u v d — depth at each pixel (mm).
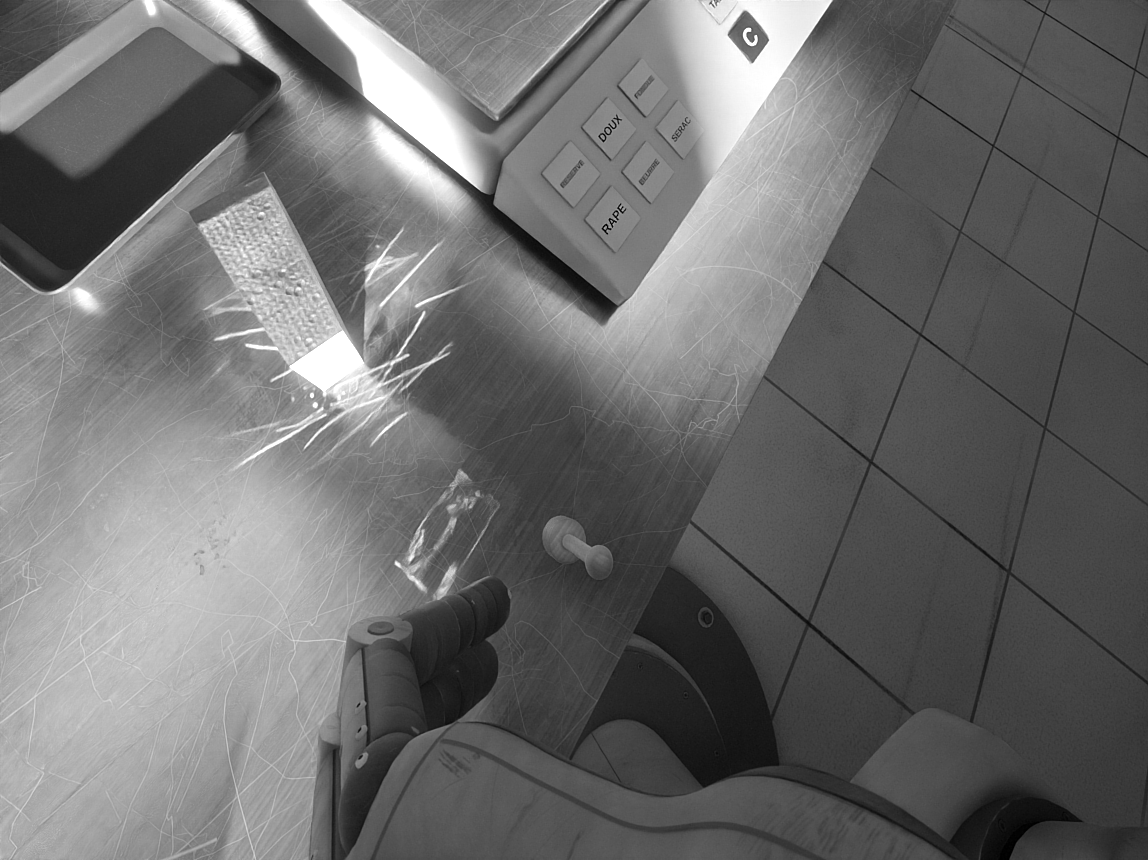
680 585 1085
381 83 420
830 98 569
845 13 623
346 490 366
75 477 347
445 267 437
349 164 459
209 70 471
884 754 467
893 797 430
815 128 550
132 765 300
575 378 418
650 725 919
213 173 438
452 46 401
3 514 334
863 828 94
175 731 308
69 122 434
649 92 451
